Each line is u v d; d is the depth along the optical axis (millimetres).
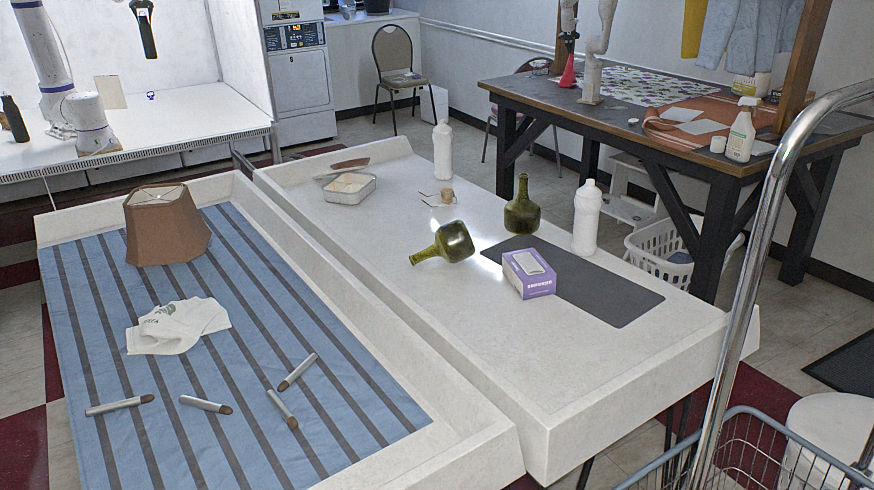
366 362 1534
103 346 1628
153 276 1940
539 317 1684
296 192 2506
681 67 3729
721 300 3187
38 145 3395
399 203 2380
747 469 2238
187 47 4434
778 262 3507
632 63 4041
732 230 2722
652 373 1374
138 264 1989
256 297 1814
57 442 2456
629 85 3560
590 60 3163
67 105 3153
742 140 2403
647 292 1774
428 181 2569
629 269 1895
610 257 1963
